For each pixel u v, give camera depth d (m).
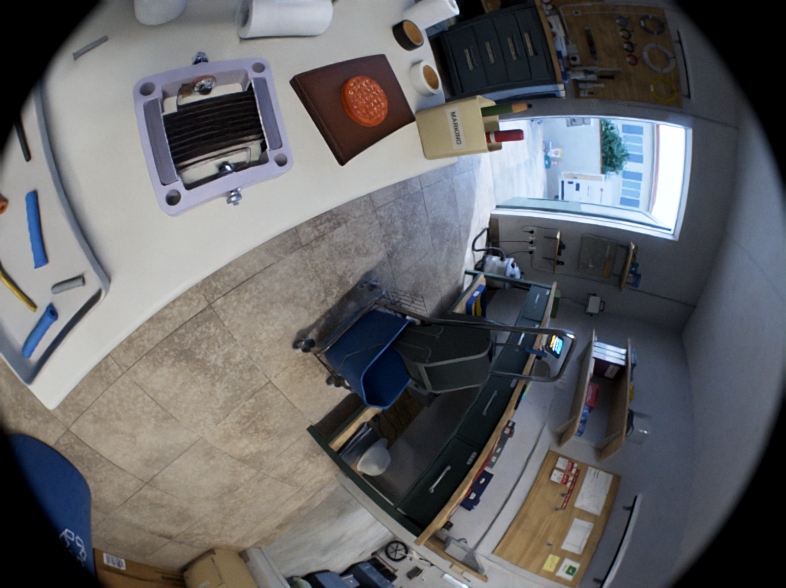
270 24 0.084
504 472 1.118
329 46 0.146
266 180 0.154
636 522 0.399
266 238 0.172
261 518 0.933
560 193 4.254
